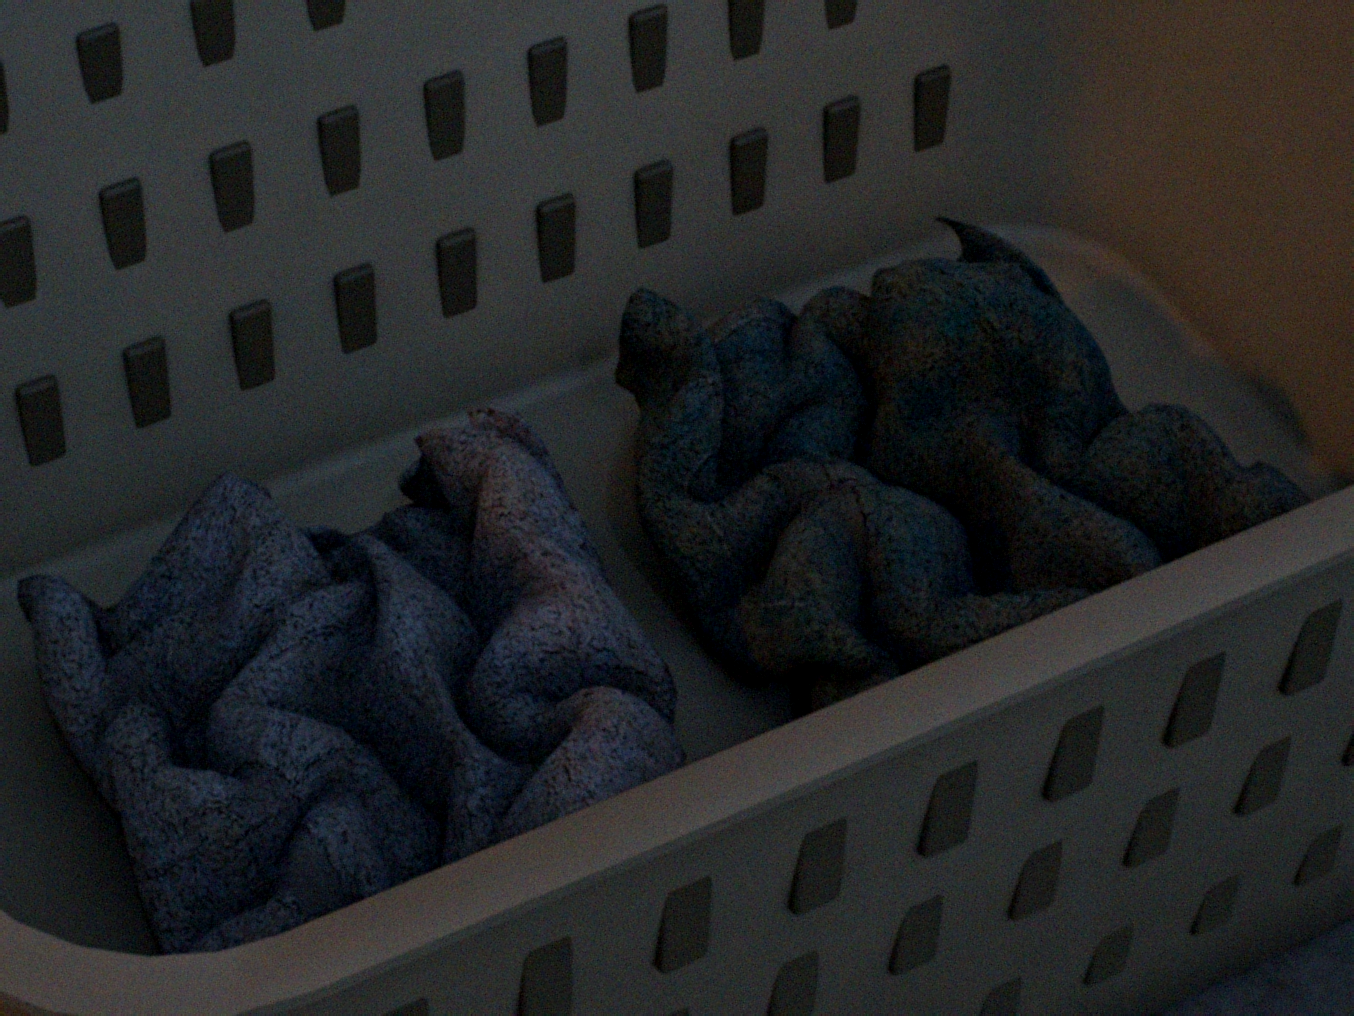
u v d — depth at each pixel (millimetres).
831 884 855
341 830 1006
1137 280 1269
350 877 1006
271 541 1071
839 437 1151
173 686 1087
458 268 1166
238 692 1046
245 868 1007
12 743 1102
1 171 1051
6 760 1097
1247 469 1113
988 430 1126
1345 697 941
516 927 794
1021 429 1148
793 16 1180
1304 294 1186
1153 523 1119
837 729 795
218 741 1037
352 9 1084
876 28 1203
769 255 1241
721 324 1170
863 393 1170
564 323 1210
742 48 1176
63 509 1142
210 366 1139
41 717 1110
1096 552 1088
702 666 1134
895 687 805
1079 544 1090
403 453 1198
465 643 1073
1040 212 1281
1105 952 983
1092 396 1140
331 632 1063
